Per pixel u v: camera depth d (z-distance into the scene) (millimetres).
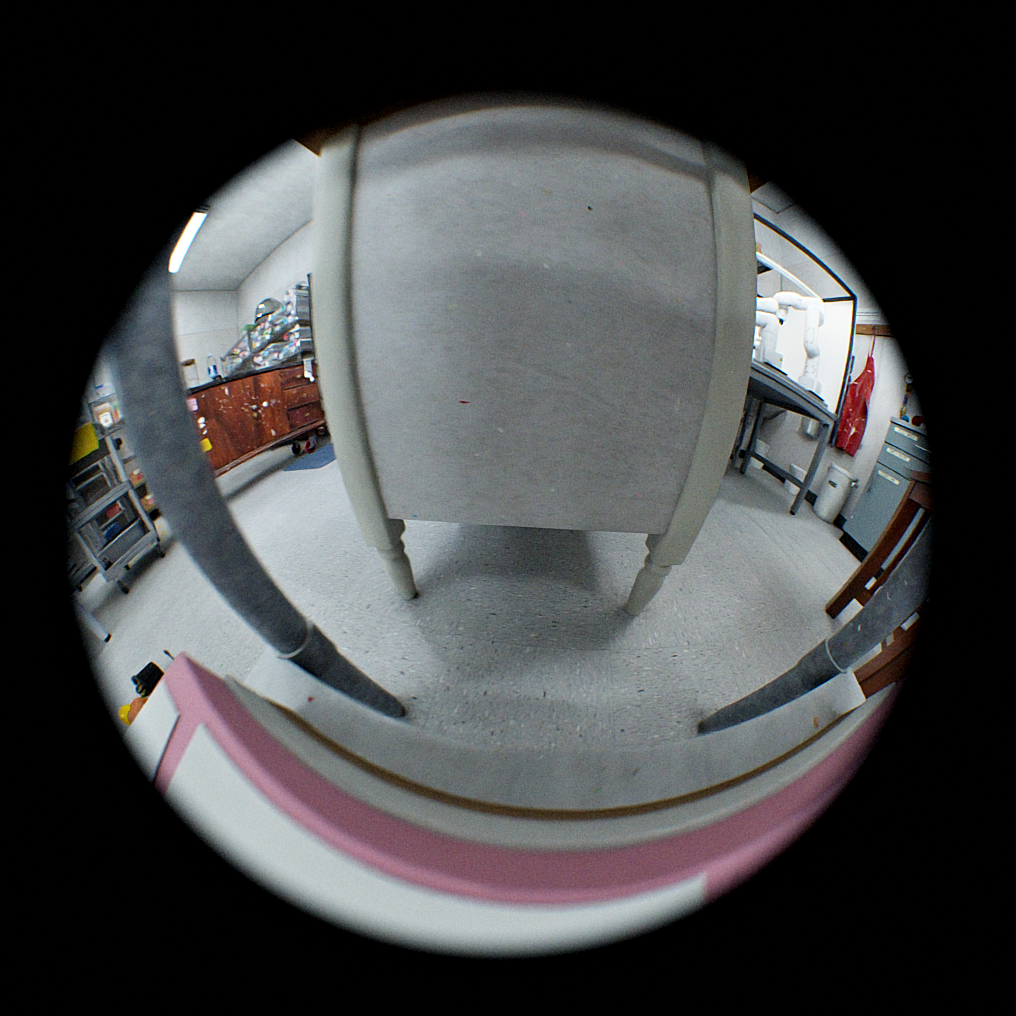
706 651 328
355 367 222
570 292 159
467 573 562
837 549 446
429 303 177
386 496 332
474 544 651
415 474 305
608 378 208
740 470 1287
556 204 92
